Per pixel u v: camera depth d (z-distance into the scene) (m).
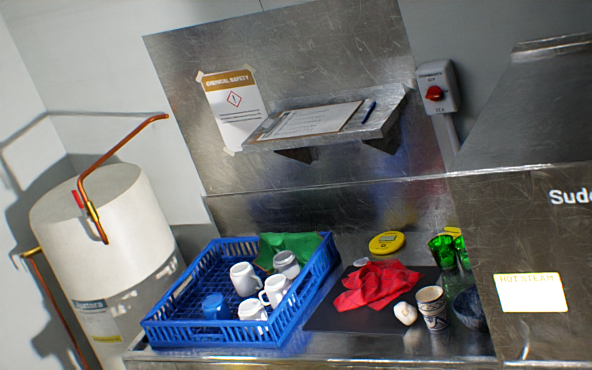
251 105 3.162
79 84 3.445
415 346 2.558
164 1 3.092
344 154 3.110
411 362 2.469
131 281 3.252
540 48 2.525
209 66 3.153
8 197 3.389
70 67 3.419
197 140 3.346
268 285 2.906
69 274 3.246
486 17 2.658
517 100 2.312
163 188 3.544
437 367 2.440
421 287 2.806
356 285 2.889
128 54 3.274
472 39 2.711
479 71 2.754
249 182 3.348
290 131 2.906
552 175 1.959
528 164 1.990
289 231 3.362
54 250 3.213
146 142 3.457
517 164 2.006
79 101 3.490
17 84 3.470
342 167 3.142
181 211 3.568
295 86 3.050
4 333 3.324
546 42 2.550
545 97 2.274
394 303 2.775
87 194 3.255
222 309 2.923
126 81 3.343
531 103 2.269
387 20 2.790
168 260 3.357
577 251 2.029
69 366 3.587
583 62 2.393
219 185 3.415
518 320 2.193
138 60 3.269
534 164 1.982
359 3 2.799
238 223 3.446
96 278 3.223
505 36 2.664
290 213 3.316
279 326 2.795
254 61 3.066
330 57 2.938
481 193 2.054
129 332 3.318
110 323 3.304
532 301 2.147
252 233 3.443
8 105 3.424
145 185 3.297
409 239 3.095
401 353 2.550
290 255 3.036
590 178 1.926
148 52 3.230
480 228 2.103
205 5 3.033
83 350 3.659
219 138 3.299
